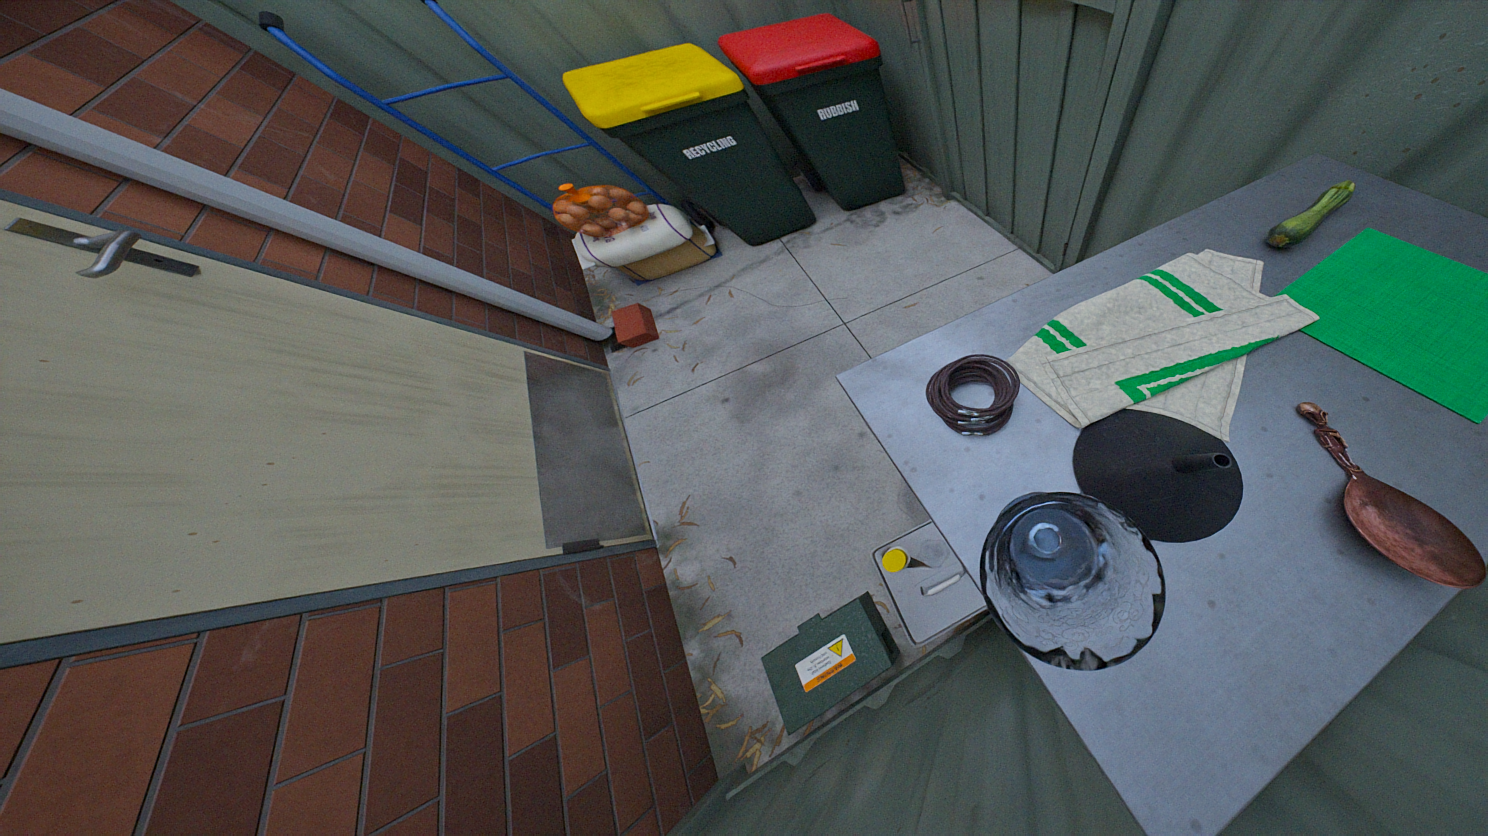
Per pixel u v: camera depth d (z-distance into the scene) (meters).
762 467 1.316
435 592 0.722
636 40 1.481
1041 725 0.511
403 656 0.640
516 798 0.637
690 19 1.500
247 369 0.716
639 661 0.931
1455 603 0.338
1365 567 0.299
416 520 0.768
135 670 0.465
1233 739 0.250
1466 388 0.374
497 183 1.594
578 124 1.601
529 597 0.837
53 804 0.391
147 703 0.458
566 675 0.798
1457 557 0.280
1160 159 0.913
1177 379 0.382
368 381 0.860
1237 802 0.235
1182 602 0.292
